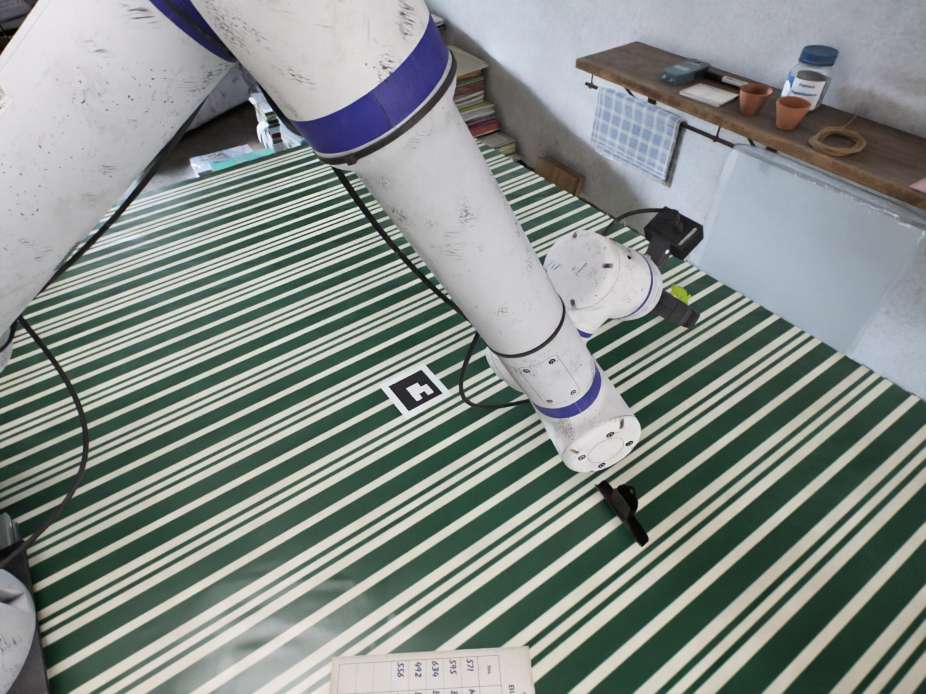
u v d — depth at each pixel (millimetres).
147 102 424
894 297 1354
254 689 593
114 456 807
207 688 595
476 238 440
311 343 956
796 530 697
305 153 1446
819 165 1149
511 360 569
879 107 1223
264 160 1426
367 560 688
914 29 1122
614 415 648
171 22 392
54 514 605
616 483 751
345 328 980
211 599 660
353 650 617
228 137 3549
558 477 760
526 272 490
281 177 1362
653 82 1429
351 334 969
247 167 1403
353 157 359
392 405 856
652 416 826
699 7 1460
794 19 1290
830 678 584
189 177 3201
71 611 656
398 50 324
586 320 735
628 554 683
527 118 2193
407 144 360
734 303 993
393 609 646
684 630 621
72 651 625
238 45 315
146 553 703
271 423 839
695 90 1365
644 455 780
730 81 1388
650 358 907
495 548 693
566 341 569
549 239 1147
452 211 416
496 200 441
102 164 445
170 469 788
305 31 299
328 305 1024
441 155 387
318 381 895
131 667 612
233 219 1237
